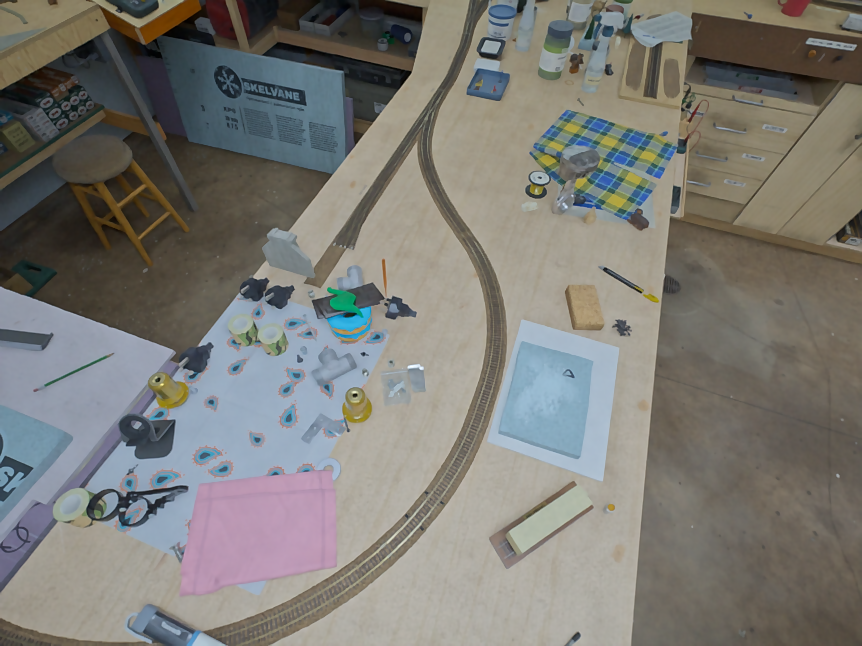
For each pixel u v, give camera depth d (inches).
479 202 48.34
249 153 117.39
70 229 101.24
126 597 27.38
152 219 103.76
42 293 91.07
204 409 34.18
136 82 118.26
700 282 97.18
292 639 26.38
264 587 27.80
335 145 108.73
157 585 27.75
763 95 83.42
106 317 88.20
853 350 88.27
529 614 27.35
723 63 90.19
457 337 38.48
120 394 41.74
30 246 98.06
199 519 29.68
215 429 33.33
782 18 75.47
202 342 37.42
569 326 39.43
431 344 38.02
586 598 27.90
